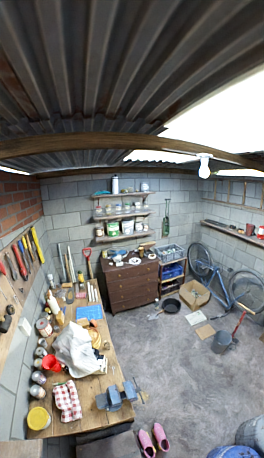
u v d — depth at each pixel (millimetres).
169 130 663
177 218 2491
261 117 392
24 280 859
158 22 125
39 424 265
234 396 786
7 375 351
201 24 119
